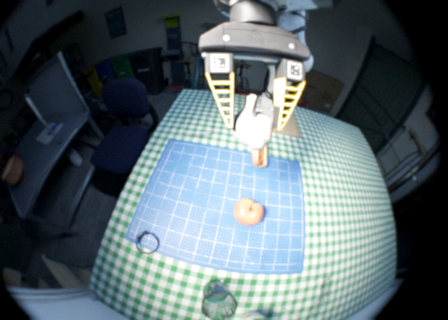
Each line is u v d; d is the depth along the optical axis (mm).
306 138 607
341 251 261
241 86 1217
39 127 1151
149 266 310
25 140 1014
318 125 674
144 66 2121
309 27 1326
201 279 291
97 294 209
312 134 625
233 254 333
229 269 305
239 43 111
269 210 408
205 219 405
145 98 1031
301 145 579
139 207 428
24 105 1900
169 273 301
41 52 981
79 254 875
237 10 97
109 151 1056
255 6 85
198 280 289
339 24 963
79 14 1307
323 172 479
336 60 1550
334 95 1964
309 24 1280
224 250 342
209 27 1859
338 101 1963
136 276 285
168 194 459
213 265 315
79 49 2144
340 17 840
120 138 1146
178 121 697
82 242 971
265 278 275
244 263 312
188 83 1610
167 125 682
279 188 454
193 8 1583
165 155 563
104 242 341
